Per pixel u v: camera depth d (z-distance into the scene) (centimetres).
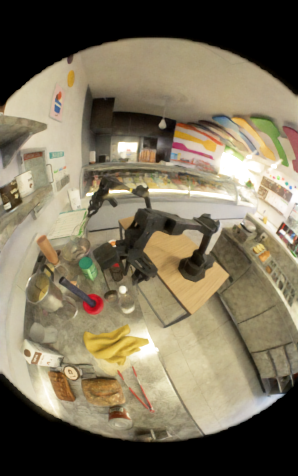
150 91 104.2
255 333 68.1
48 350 17.5
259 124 85.0
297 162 88.8
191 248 93.7
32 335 20.9
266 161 325.7
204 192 276.5
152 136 313.1
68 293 47.6
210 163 494.5
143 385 20.8
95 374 20.6
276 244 83.7
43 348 15.9
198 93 85.8
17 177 20.2
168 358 81.2
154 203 220.4
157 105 175.0
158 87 87.7
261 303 73.8
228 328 105.6
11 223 15.8
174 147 382.2
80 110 78.6
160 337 101.0
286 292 51.7
